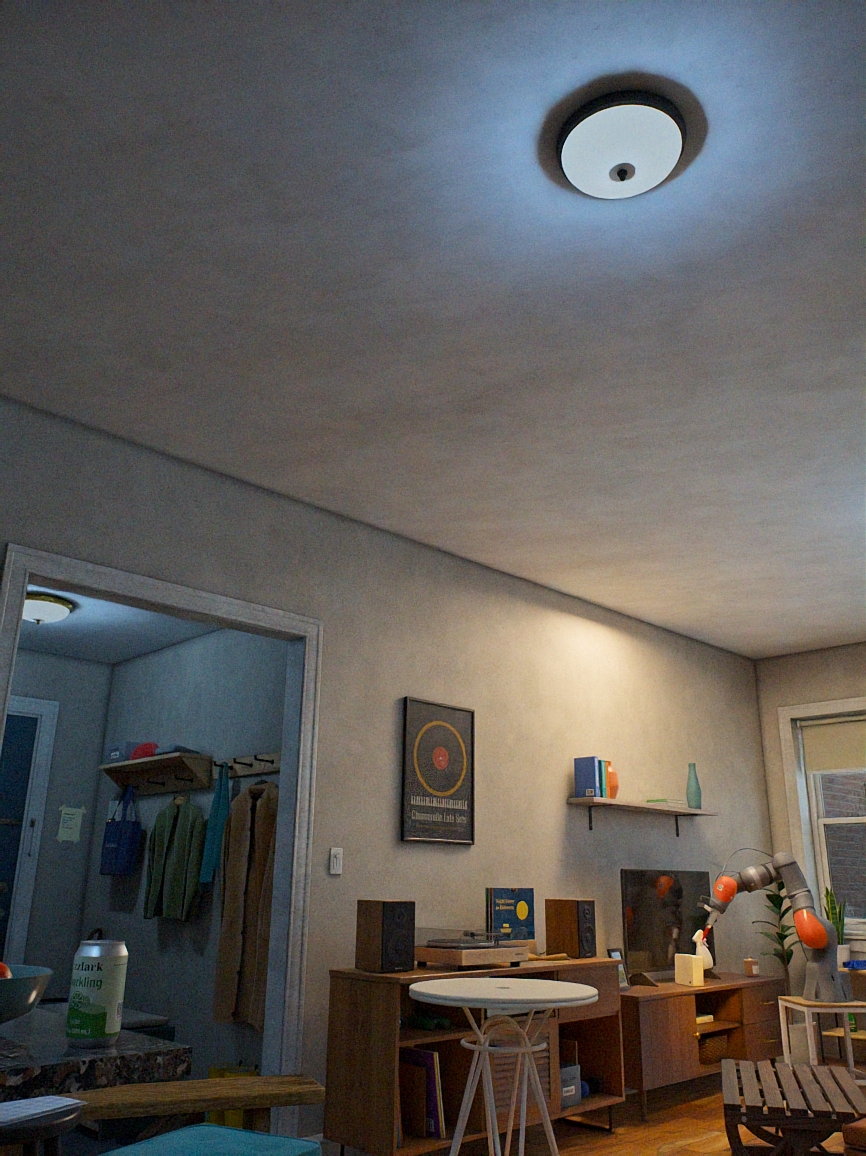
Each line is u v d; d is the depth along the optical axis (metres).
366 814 4.313
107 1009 1.153
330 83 2.114
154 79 2.109
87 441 3.720
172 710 5.335
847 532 4.750
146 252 2.692
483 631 5.181
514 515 4.583
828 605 5.984
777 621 6.359
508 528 4.752
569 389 3.409
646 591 5.745
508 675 5.251
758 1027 5.401
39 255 2.711
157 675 5.562
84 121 2.229
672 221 2.540
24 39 2.013
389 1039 3.577
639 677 6.205
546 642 5.567
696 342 3.105
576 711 5.630
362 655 4.508
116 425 3.723
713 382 3.350
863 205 2.472
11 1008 1.212
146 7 1.935
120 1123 4.191
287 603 4.254
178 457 3.998
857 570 5.317
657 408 3.538
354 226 2.575
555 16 1.944
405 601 4.797
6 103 2.180
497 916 4.533
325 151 2.311
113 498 3.747
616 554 5.107
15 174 2.400
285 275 2.787
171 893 4.723
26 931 5.292
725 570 5.344
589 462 3.997
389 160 2.338
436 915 4.483
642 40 1.997
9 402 3.525
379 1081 3.564
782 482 4.172
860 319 2.968
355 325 3.033
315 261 2.722
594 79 2.095
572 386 3.389
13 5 1.934
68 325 3.053
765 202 2.465
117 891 5.312
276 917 3.952
